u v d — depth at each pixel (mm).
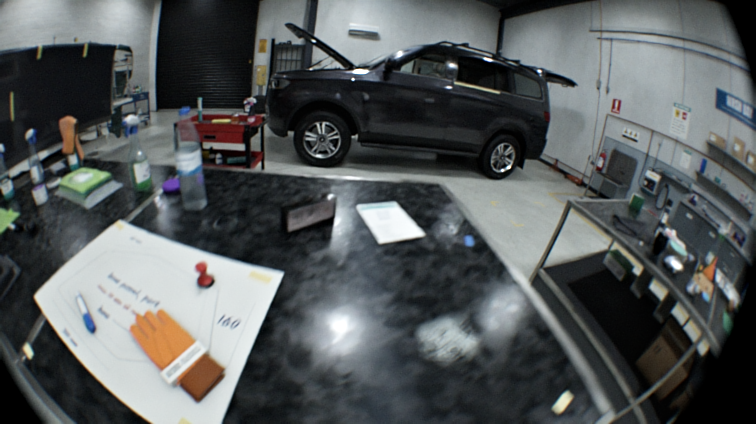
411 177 3459
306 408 250
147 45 5860
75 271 298
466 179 3634
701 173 1044
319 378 305
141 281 379
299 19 6527
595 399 171
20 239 218
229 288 445
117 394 137
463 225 801
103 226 486
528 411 214
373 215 811
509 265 604
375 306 467
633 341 541
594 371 583
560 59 4607
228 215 700
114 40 4173
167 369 222
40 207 395
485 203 2894
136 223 553
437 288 525
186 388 215
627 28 2308
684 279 324
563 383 241
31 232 275
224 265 503
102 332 222
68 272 281
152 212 625
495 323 419
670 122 1778
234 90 7075
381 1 6510
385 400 275
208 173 956
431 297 498
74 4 2039
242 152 2366
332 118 3169
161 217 614
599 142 3657
